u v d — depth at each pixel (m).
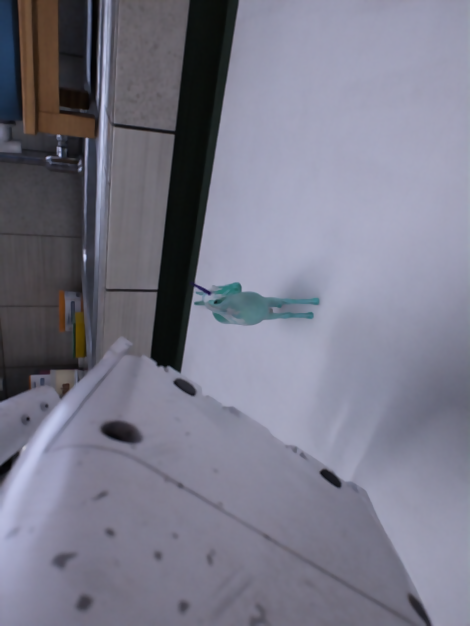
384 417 0.228
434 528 0.198
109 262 0.581
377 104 0.231
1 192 1.066
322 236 0.281
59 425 0.071
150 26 0.460
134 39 0.462
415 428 0.208
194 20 0.498
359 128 0.246
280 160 0.334
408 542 0.213
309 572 0.066
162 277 0.653
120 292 0.608
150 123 0.508
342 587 0.068
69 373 1.193
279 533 0.070
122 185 0.535
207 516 0.063
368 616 0.065
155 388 0.091
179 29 0.469
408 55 0.211
